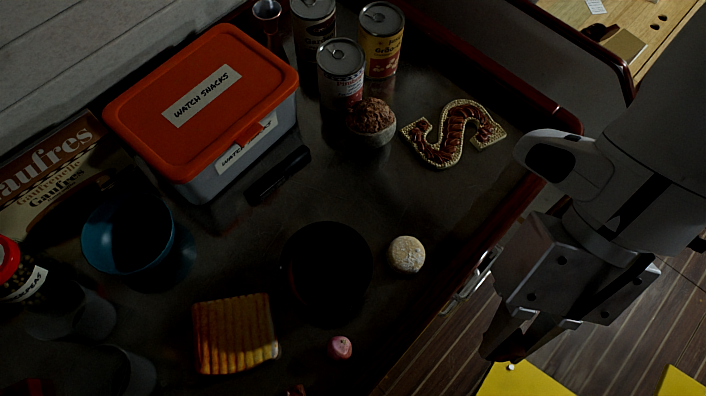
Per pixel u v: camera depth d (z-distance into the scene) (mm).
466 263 629
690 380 750
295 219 690
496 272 363
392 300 644
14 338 606
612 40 1306
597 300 342
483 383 1431
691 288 1597
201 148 607
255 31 829
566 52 822
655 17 1642
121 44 650
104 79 667
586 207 305
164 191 701
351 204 703
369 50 742
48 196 618
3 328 610
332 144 746
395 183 721
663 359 1494
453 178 728
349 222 691
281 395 589
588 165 301
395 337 585
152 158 595
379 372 567
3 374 587
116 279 643
